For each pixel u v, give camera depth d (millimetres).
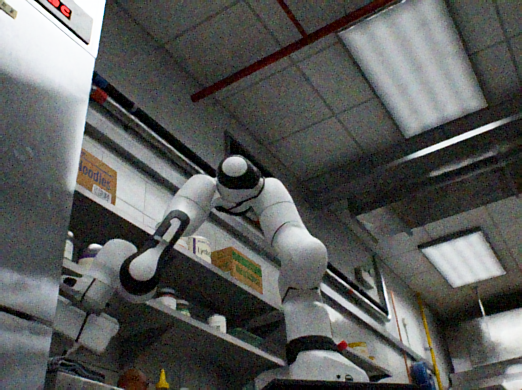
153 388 2354
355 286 4911
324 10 3235
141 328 2310
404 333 5922
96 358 2143
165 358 2487
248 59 3510
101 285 1382
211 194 1566
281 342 3444
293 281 1409
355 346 4039
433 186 4268
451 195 4348
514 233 5644
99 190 2079
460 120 4126
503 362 6595
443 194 4329
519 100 3982
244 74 3419
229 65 3542
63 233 1187
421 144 4338
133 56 3159
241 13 3218
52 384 1109
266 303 2924
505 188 4311
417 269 6210
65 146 1285
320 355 1275
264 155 4314
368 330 4965
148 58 3297
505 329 6669
